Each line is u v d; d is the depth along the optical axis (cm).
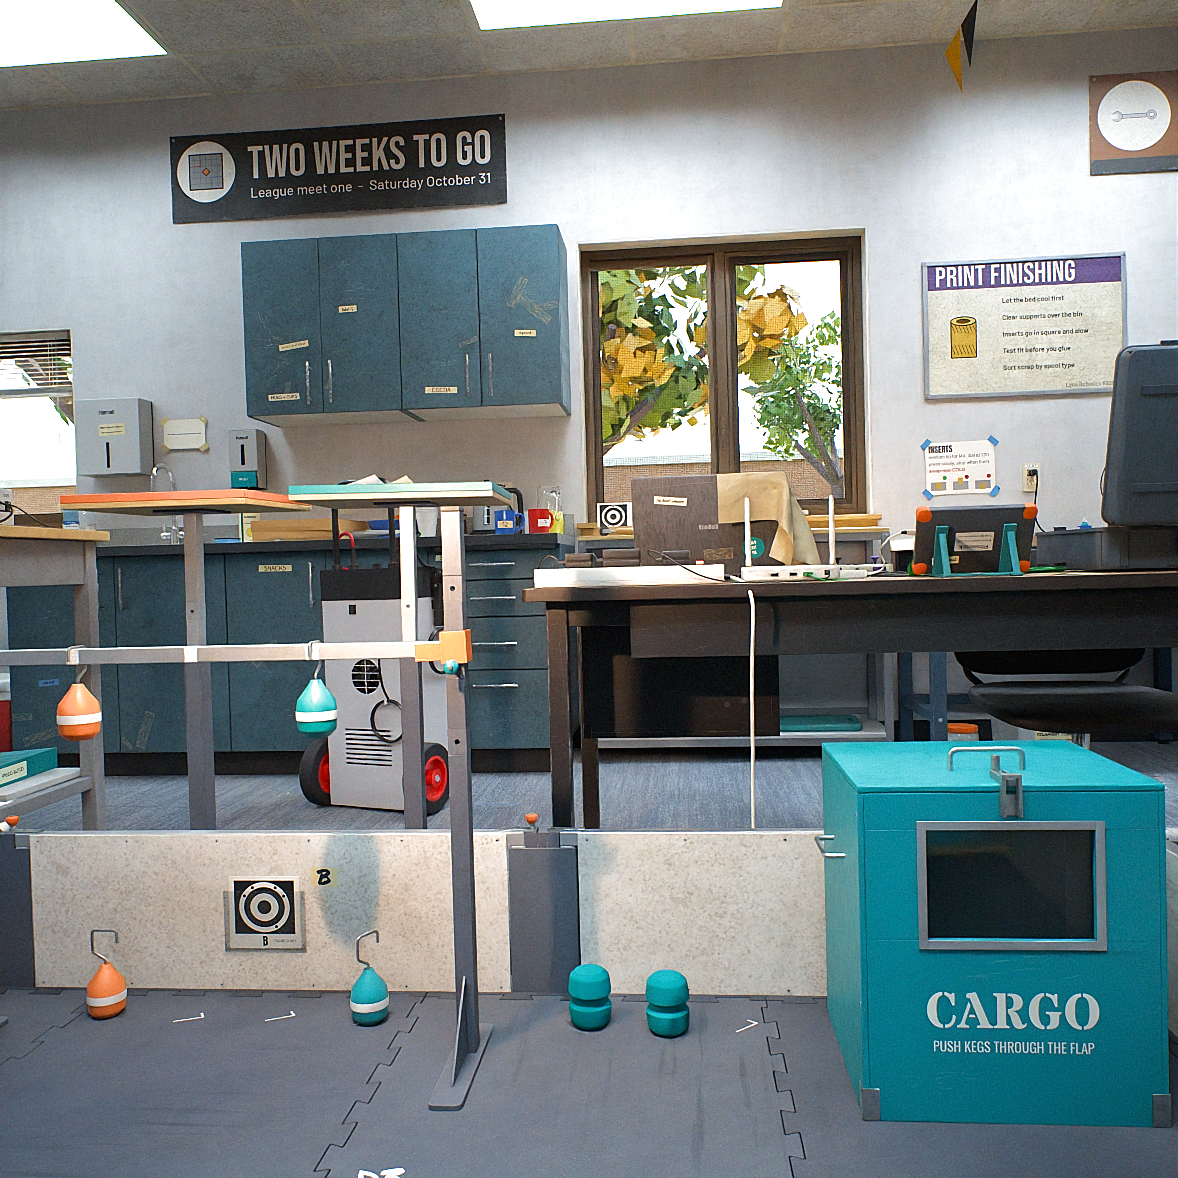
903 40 411.5
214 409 445.5
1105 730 206.8
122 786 379.1
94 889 189.7
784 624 186.3
